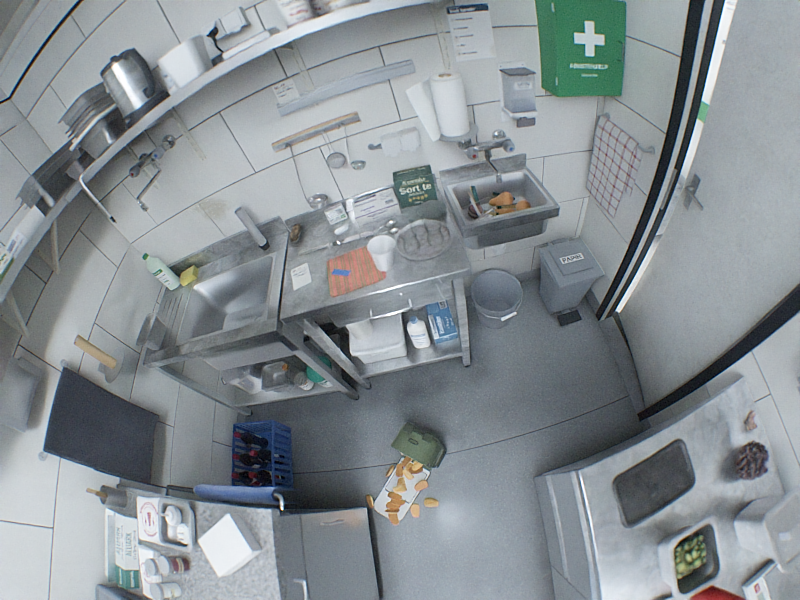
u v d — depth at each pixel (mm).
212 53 658
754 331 452
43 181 525
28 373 524
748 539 235
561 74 735
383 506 1359
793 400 291
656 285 1116
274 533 597
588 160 1168
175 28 535
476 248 1170
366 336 1515
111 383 928
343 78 833
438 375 1712
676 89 501
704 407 522
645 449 546
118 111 579
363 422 1665
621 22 520
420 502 1341
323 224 1279
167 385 1271
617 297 1400
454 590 1021
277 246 1285
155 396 1169
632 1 440
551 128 1040
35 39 297
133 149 833
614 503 505
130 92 496
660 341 1106
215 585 506
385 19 682
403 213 1182
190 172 1002
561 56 679
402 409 1654
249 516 627
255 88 807
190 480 1181
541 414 1426
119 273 1099
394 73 823
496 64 822
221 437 1546
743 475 337
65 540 410
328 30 691
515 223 1053
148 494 704
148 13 450
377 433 1610
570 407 1394
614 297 1390
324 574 728
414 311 1731
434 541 1204
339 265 1103
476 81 882
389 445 1555
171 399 1269
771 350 384
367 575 992
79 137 497
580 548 573
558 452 1288
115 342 1008
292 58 749
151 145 851
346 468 1533
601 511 507
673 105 550
